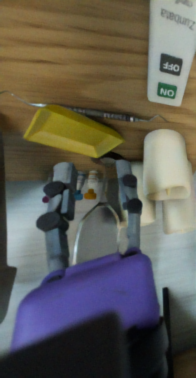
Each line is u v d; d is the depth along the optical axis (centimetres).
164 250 34.9
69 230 32.4
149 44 12.2
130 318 7.7
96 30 11.8
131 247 10.6
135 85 16.2
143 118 20.5
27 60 13.0
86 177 34.0
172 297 31.6
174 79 14.8
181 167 21.4
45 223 9.7
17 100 16.0
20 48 12.2
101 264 8.8
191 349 28.6
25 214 31.9
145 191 20.3
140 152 27.8
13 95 15.2
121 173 13.7
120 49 13.1
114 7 10.8
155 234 35.9
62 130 19.4
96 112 17.9
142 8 11.0
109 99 17.3
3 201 16.0
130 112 19.3
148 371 6.6
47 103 16.4
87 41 12.3
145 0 10.7
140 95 17.4
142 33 12.3
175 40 11.9
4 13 10.4
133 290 8.3
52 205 10.6
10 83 14.4
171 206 27.3
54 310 7.0
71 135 20.6
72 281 7.8
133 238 11.4
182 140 24.2
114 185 38.5
